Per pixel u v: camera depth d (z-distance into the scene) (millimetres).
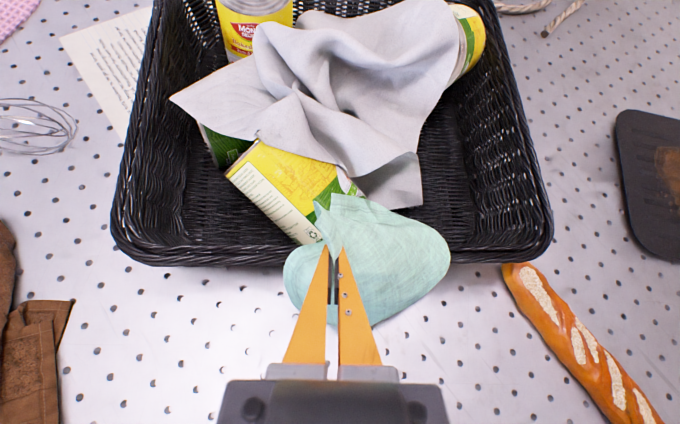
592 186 429
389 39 329
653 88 505
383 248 228
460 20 306
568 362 333
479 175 381
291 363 130
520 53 498
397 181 341
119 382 295
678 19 571
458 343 341
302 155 274
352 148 293
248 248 258
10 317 290
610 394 317
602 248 399
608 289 382
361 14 416
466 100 412
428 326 344
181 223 339
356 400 83
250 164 267
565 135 453
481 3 390
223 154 324
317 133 314
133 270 329
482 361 338
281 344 321
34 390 276
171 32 339
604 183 433
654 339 367
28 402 272
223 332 319
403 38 319
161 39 316
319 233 288
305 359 133
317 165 283
